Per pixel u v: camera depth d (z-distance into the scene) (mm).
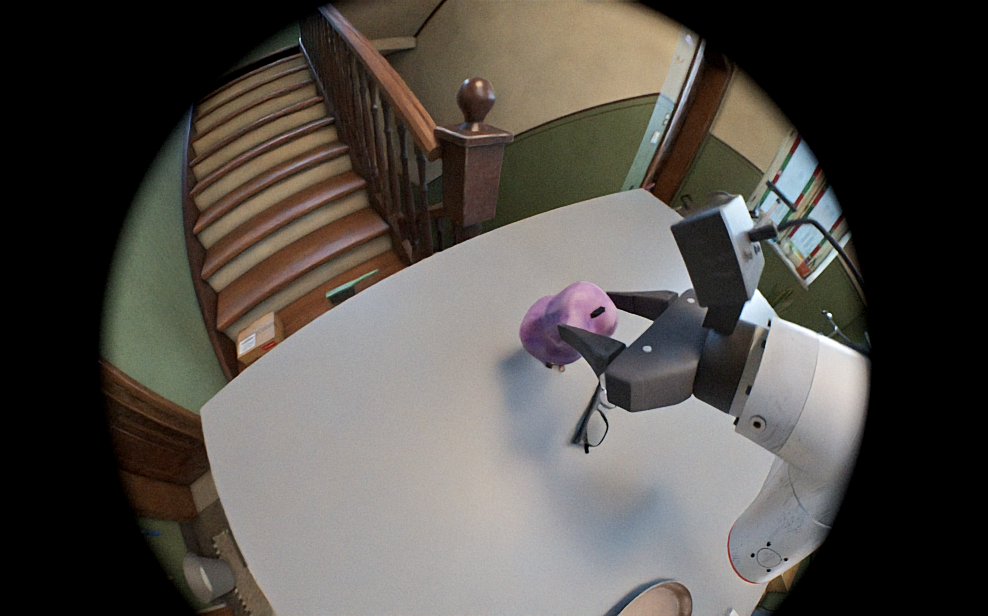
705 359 118
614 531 317
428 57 1436
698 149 1351
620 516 329
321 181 1140
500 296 512
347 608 226
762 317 638
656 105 718
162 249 447
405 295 495
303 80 912
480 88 378
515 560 295
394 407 389
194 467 786
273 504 284
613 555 298
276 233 987
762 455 377
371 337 444
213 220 760
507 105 1406
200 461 812
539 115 1299
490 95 399
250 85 679
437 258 553
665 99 692
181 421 451
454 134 468
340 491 317
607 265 602
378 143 791
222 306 873
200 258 767
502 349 455
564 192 1614
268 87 754
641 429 402
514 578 281
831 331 963
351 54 479
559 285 544
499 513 328
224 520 787
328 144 1106
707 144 1353
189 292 662
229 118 641
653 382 131
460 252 568
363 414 378
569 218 694
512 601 262
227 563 661
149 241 347
